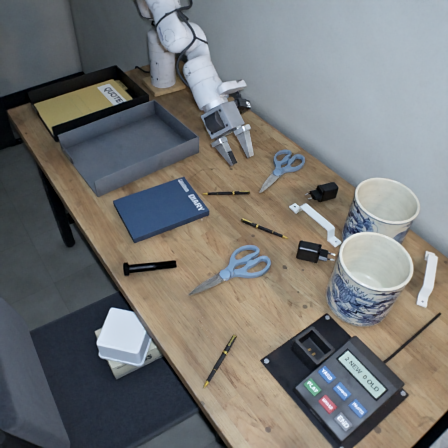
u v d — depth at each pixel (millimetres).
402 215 1052
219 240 1093
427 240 1109
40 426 793
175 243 1085
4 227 2100
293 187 1232
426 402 801
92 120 1403
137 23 1994
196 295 978
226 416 788
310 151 1362
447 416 1088
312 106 1270
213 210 1166
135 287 991
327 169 1289
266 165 1299
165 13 945
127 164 1292
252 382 835
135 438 1008
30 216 2154
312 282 1003
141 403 1063
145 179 1252
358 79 1087
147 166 1243
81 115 1460
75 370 1122
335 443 748
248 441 756
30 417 771
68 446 891
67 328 1209
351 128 1177
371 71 1043
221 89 918
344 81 1129
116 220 1138
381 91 1044
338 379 795
